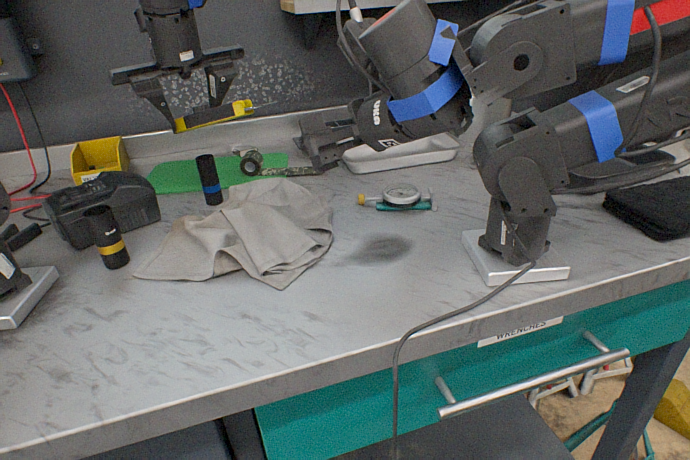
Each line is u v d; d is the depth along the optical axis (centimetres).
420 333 38.1
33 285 44.5
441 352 43.9
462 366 46.3
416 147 77.0
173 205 62.7
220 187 61.7
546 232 42.3
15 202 66.6
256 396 35.5
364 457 96.8
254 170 68.6
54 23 68.1
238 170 71.8
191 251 51.0
